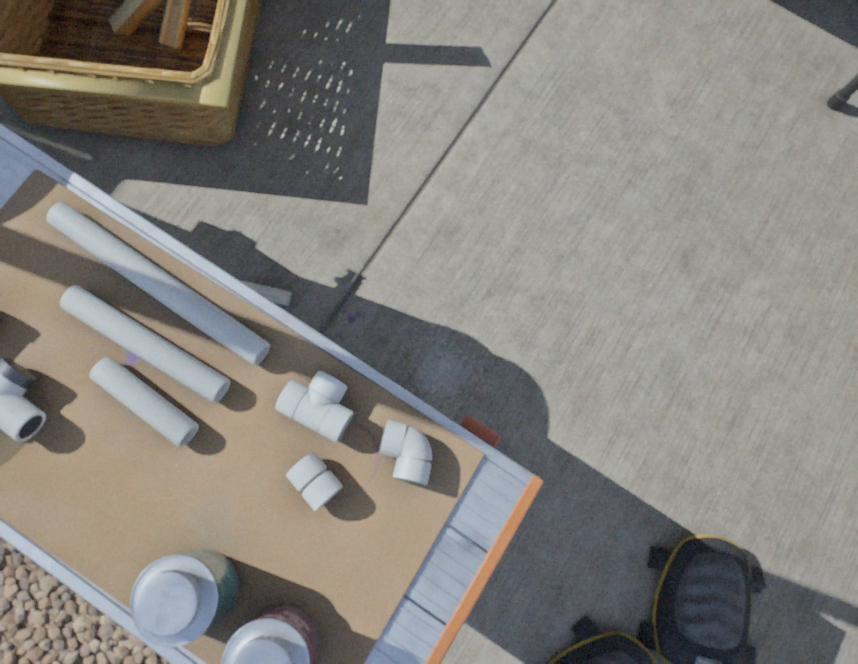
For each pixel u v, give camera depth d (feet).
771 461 3.894
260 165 4.211
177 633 1.680
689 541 3.633
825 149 4.469
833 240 4.293
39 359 2.150
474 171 4.284
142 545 2.021
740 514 3.804
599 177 4.320
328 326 3.970
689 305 4.121
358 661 1.970
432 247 4.130
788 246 4.264
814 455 3.917
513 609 3.605
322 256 4.075
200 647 1.956
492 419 3.868
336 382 2.078
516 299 4.070
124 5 4.180
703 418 3.939
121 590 1.984
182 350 2.183
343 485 2.098
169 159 4.187
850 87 4.345
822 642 3.646
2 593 3.481
